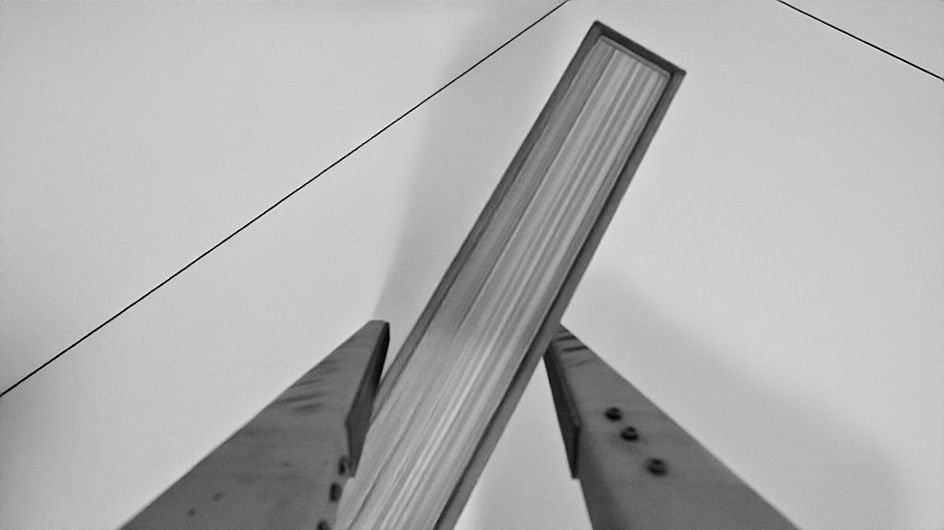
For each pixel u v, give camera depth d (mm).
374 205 476
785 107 496
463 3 486
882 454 357
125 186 379
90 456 390
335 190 487
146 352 425
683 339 401
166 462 385
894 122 480
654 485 83
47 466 389
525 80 534
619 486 83
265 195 469
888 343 390
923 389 374
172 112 369
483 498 360
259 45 381
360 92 469
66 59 310
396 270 444
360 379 116
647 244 440
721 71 522
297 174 479
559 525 349
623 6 575
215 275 454
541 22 572
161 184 397
